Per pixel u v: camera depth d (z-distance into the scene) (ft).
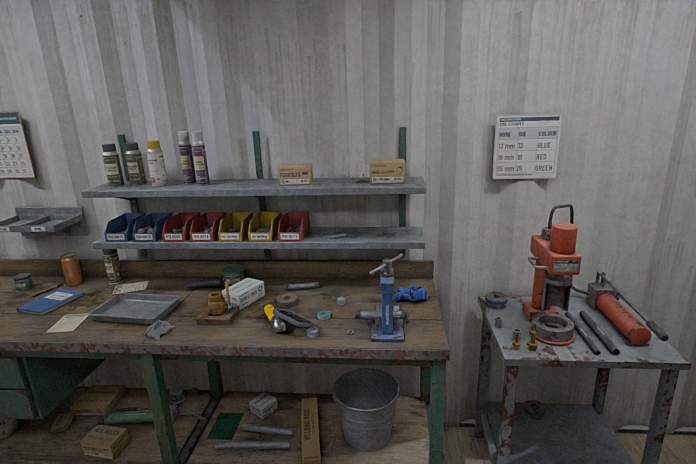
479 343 7.467
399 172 5.992
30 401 6.030
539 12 5.767
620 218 6.608
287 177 6.138
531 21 5.809
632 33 5.835
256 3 6.075
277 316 5.581
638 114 6.142
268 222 6.877
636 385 7.451
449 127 6.368
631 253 6.668
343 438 6.725
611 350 5.406
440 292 7.206
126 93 6.681
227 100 6.485
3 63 6.684
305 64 6.325
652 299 6.953
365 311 5.495
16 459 6.542
